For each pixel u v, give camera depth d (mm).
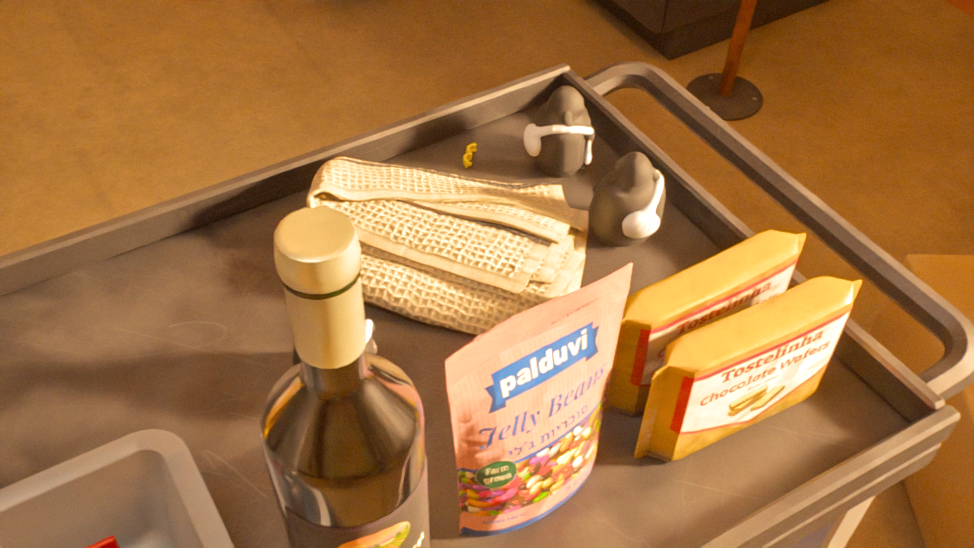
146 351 708
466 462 556
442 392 687
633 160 739
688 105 858
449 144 868
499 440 548
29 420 668
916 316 713
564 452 589
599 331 551
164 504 592
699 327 634
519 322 508
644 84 892
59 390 685
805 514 613
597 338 553
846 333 694
